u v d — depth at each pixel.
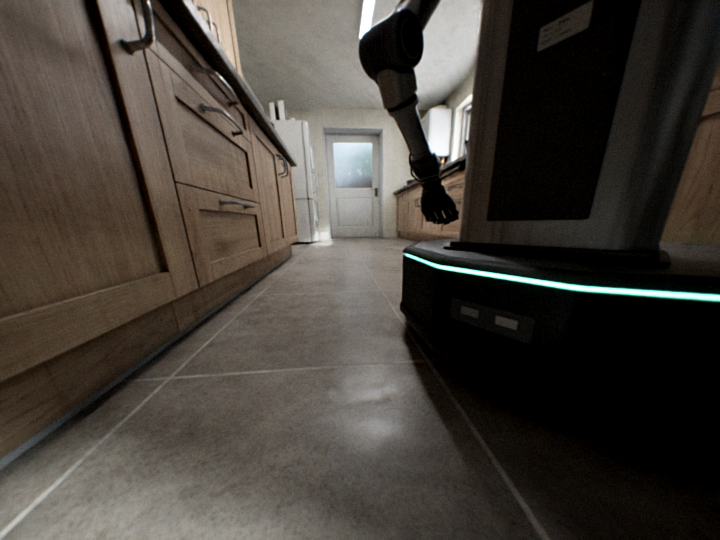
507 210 0.342
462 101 2.597
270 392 0.340
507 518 0.192
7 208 0.215
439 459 0.240
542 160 0.300
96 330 0.280
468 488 0.213
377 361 0.411
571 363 0.239
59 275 0.253
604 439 0.258
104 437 0.272
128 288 0.326
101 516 0.198
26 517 0.198
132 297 0.331
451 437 0.264
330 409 0.307
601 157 0.260
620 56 0.236
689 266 0.240
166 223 0.405
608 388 0.233
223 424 0.287
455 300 0.325
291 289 0.873
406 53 0.438
